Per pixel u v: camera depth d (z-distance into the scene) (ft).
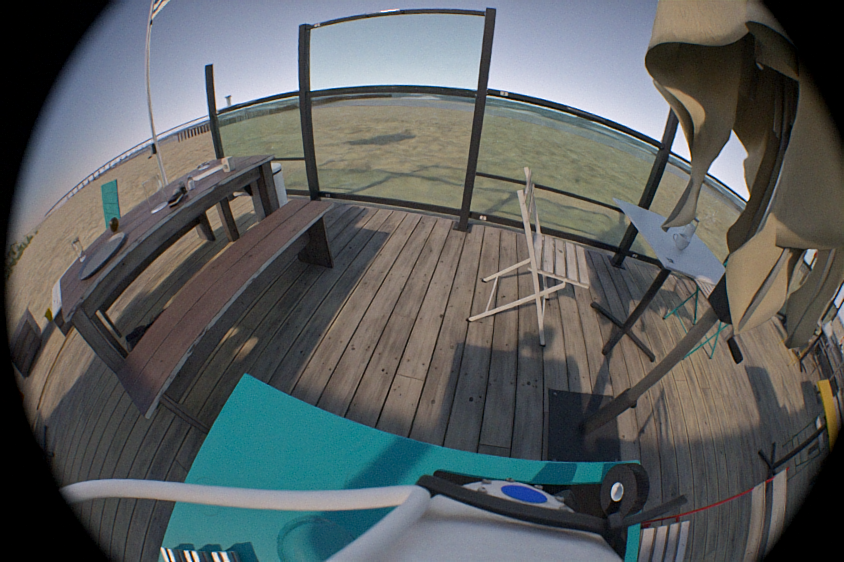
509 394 3.726
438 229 7.270
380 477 0.914
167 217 2.540
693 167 1.264
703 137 1.036
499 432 3.253
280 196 5.954
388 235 6.851
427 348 4.305
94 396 1.728
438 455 1.017
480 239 7.044
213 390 3.091
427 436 3.177
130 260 2.047
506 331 4.689
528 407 3.558
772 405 2.385
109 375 2.311
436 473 0.940
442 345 4.375
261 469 0.824
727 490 1.508
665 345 4.482
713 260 2.909
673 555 0.648
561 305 5.308
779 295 0.572
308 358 3.906
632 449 2.846
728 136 0.832
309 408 1.116
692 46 0.694
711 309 1.439
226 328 3.257
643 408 3.388
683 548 0.653
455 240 6.896
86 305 1.223
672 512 1.767
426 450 1.032
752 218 1.224
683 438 2.760
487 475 0.948
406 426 3.264
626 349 4.423
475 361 4.170
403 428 3.237
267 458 0.874
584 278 3.601
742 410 2.739
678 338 4.637
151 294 4.306
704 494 1.735
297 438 0.987
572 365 4.152
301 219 4.390
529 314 5.052
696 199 1.287
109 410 1.803
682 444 2.676
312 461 0.918
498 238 7.169
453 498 0.172
